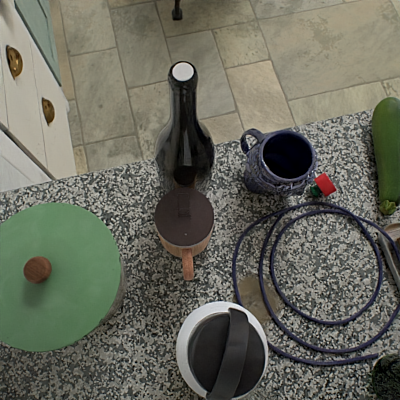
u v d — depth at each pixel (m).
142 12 1.834
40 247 0.418
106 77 1.716
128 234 0.582
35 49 1.288
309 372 0.527
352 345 0.539
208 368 0.300
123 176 0.611
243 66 1.750
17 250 0.417
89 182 0.607
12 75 0.946
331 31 1.822
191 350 0.305
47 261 0.393
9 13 1.051
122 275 0.487
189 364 0.309
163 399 0.512
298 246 0.581
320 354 0.534
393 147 0.589
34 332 0.397
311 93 1.712
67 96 1.681
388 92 1.722
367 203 0.605
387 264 0.576
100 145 1.611
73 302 0.403
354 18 1.849
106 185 0.606
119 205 0.596
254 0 1.872
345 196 0.608
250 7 1.858
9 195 0.597
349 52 1.786
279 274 0.568
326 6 1.871
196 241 0.470
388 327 0.542
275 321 0.547
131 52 1.761
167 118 1.657
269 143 0.547
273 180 0.511
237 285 0.557
